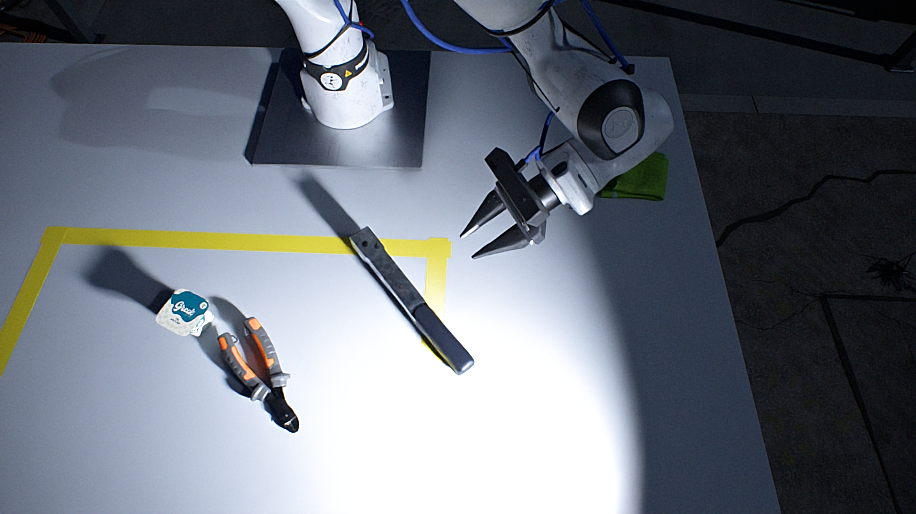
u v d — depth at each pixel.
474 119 0.976
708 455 0.686
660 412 0.714
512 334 0.768
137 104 0.991
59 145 0.941
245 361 0.746
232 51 1.065
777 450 1.405
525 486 0.667
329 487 0.665
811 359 1.531
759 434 0.700
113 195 0.887
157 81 1.022
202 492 0.661
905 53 2.081
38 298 0.792
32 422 0.702
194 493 0.661
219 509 0.652
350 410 0.713
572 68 0.604
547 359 0.750
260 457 0.682
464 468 0.677
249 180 0.904
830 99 2.050
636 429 0.702
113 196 0.886
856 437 1.422
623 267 0.824
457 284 0.808
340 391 0.725
